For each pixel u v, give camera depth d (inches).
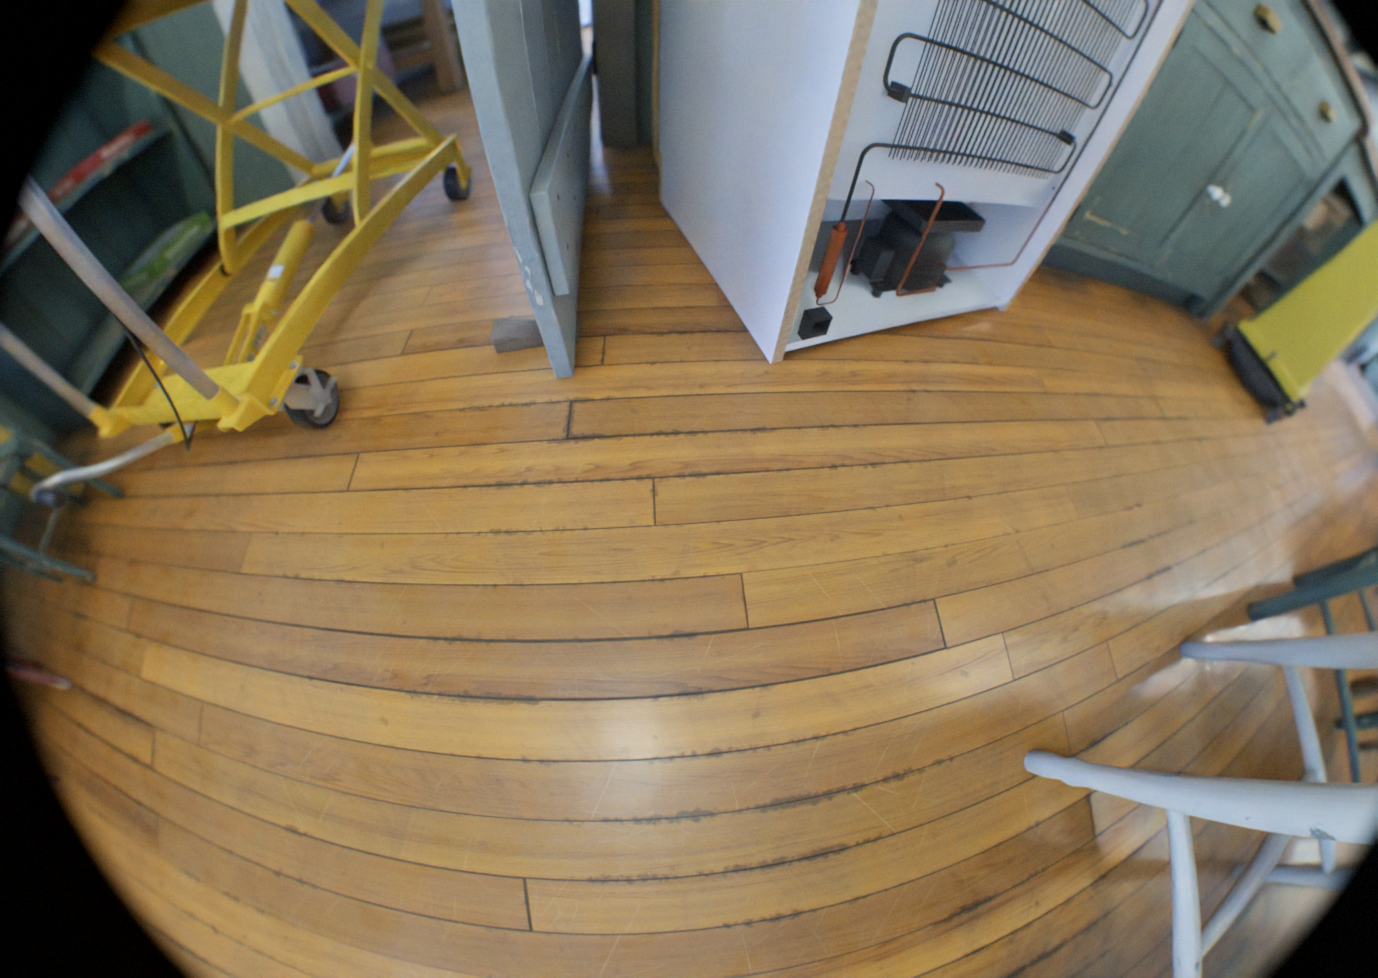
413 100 53.49
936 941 8.78
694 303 23.90
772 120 13.70
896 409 21.20
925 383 22.45
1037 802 11.59
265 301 16.61
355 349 20.26
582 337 21.78
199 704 9.10
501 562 15.30
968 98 12.34
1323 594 10.76
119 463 8.13
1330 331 19.04
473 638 13.64
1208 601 16.50
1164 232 26.56
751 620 15.23
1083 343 27.47
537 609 14.57
